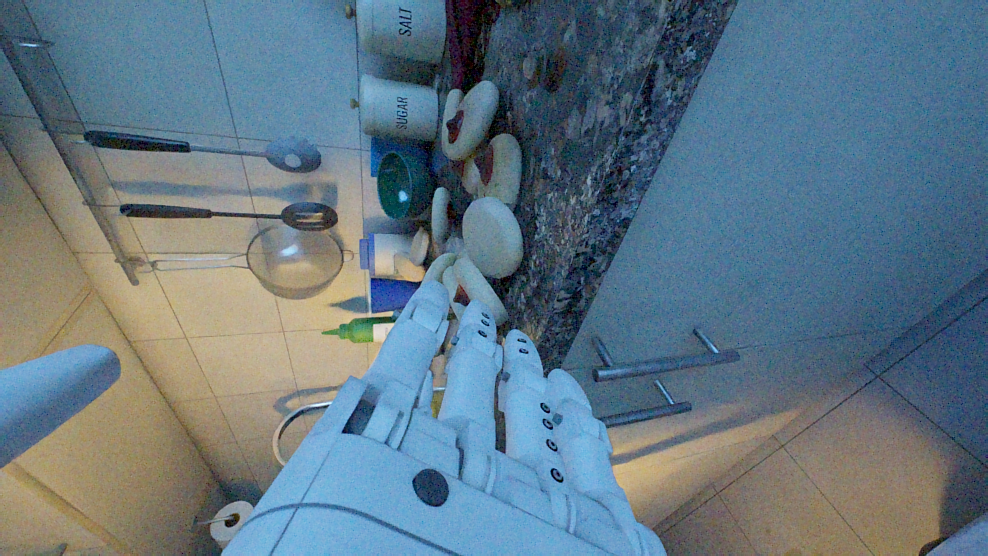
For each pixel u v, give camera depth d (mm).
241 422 1120
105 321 754
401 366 83
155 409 920
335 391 1154
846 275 413
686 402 426
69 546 710
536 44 225
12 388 59
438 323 110
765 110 231
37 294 601
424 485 53
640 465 669
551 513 66
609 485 92
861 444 793
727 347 445
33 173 589
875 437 771
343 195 758
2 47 466
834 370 637
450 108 371
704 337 380
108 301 759
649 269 301
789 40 204
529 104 258
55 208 628
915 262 444
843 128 261
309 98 631
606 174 178
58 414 64
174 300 799
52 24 493
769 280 370
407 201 682
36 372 63
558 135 220
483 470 71
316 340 993
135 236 693
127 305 776
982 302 632
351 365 1098
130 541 815
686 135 226
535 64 225
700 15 142
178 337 862
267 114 629
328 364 1067
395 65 637
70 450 660
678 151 232
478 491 60
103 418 742
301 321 937
